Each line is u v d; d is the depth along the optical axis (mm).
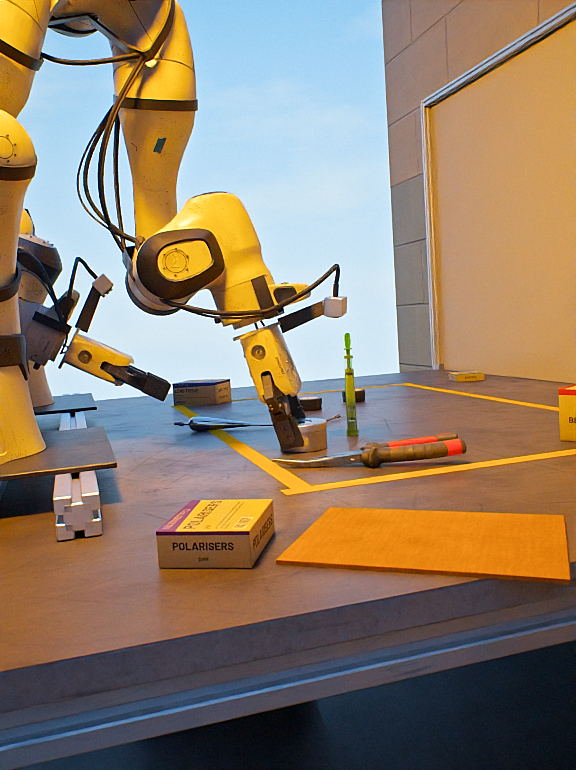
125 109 923
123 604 484
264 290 941
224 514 581
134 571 548
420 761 1217
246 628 440
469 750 1239
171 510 719
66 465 748
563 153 1533
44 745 419
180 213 949
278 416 948
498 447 929
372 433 1094
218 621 447
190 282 915
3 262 803
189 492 790
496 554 525
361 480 794
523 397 1393
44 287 1174
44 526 689
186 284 914
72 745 423
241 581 513
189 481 844
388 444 885
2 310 807
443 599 481
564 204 1544
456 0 1960
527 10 1680
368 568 518
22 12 816
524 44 1602
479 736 1277
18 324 839
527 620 525
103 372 1113
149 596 495
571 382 1572
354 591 481
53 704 419
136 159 984
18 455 805
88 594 506
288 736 1313
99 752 1301
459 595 484
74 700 422
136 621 455
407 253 2362
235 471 883
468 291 1941
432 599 478
